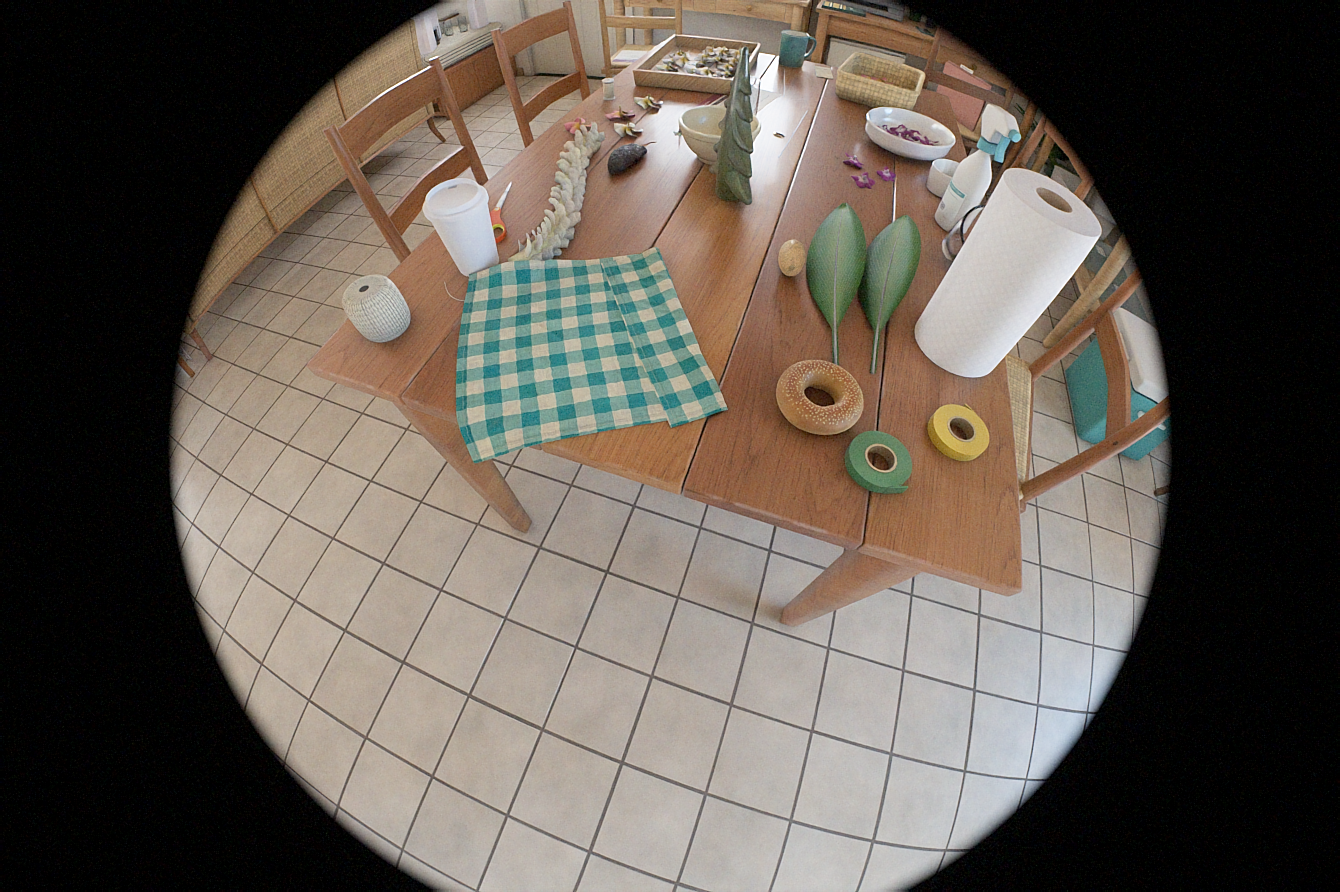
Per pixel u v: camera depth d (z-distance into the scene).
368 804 0.856
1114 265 1.223
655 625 1.097
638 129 0.901
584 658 1.054
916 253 0.625
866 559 0.600
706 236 0.695
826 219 0.726
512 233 0.699
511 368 0.548
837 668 1.046
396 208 0.862
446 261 0.663
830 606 0.822
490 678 1.024
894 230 0.706
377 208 0.804
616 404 0.521
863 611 1.116
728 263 0.661
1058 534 1.219
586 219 0.718
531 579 1.151
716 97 1.007
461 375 0.543
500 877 0.801
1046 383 1.525
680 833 0.866
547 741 0.958
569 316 0.597
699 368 0.544
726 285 0.635
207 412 1.419
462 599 1.121
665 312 0.596
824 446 0.497
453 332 0.583
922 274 0.661
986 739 0.945
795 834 0.862
